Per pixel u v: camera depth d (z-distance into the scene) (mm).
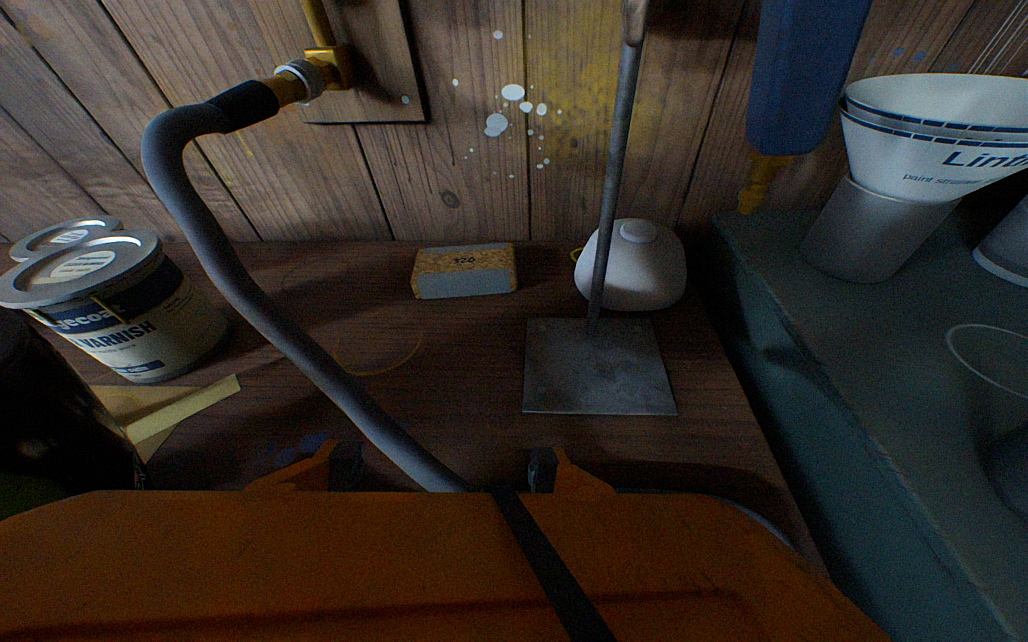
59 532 76
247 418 273
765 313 317
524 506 101
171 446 259
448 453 249
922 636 184
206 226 164
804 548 203
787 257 338
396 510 96
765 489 226
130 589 66
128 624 61
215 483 238
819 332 269
